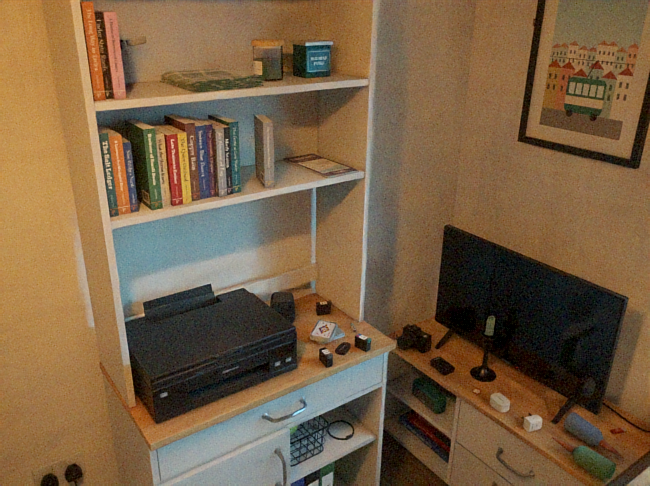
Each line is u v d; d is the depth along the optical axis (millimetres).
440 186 2395
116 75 1271
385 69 2027
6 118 1403
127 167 1360
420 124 2213
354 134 1751
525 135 2111
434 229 2463
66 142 1454
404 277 2452
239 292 1851
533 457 1889
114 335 1491
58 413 1736
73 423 1775
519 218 2230
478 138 2306
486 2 2139
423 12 2042
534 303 2004
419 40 2073
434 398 2312
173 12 1516
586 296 1834
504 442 1981
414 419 2521
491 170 2289
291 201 1979
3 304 1541
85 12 1192
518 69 2091
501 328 2151
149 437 1438
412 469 2421
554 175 2067
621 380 2029
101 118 1498
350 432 2027
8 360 1597
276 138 1823
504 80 2149
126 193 1379
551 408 2018
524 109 2080
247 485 1677
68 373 1712
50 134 1471
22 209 1491
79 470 1804
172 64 1559
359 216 1820
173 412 1494
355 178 1737
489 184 2312
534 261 1973
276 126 1809
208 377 1522
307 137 1890
